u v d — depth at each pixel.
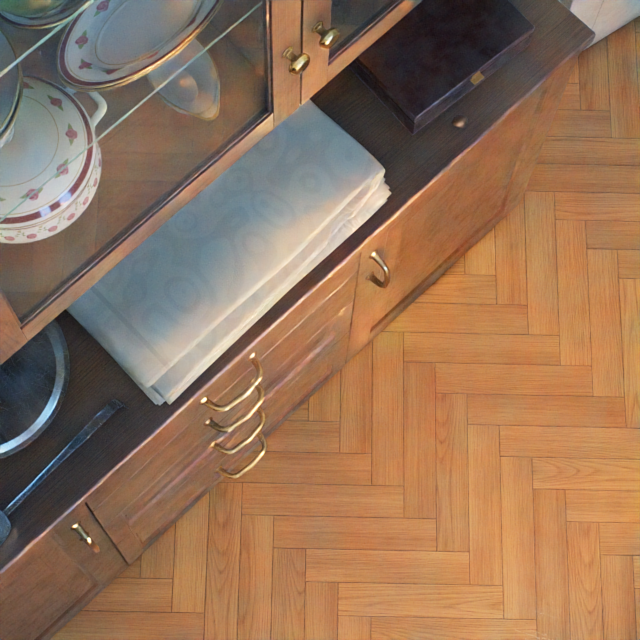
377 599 3.075
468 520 3.132
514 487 3.155
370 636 3.053
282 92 2.017
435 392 3.221
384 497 3.143
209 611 3.062
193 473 2.780
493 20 2.456
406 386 3.222
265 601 3.070
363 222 2.398
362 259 2.516
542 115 2.742
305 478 3.153
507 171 2.890
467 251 3.202
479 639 3.053
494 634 3.057
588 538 3.123
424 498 3.144
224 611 3.062
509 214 3.354
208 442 2.689
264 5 1.775
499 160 2.759
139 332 2.296
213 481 2.991
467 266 3.312
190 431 2.507
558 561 3.106
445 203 2.685
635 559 3.111
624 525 3.133
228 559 3.096
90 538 2.387
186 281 2.323
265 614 3.062
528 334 3.265
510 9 2.463
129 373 2.312
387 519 3.129
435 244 2.892
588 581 3.095
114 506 2.497
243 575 3.086
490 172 2.778
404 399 3.212
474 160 2.602
